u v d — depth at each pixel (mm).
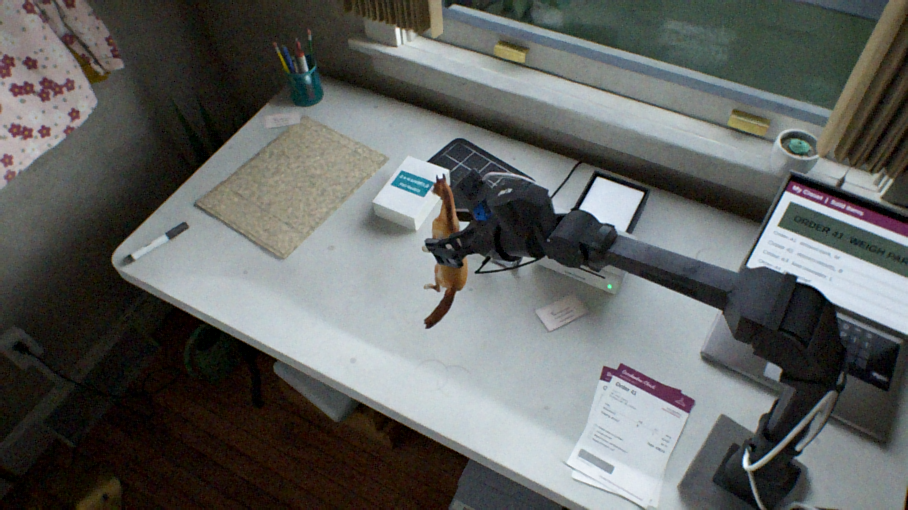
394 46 1522
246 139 1540
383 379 1157
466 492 1681
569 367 1159
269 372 1999
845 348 741
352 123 1560
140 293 2010
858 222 1103
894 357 1131
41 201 1587
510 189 858
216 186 1447
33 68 1118
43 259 1653
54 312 1744
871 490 1012
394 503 1752
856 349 1143
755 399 1110
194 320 2120
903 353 1135
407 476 1795
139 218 1894
